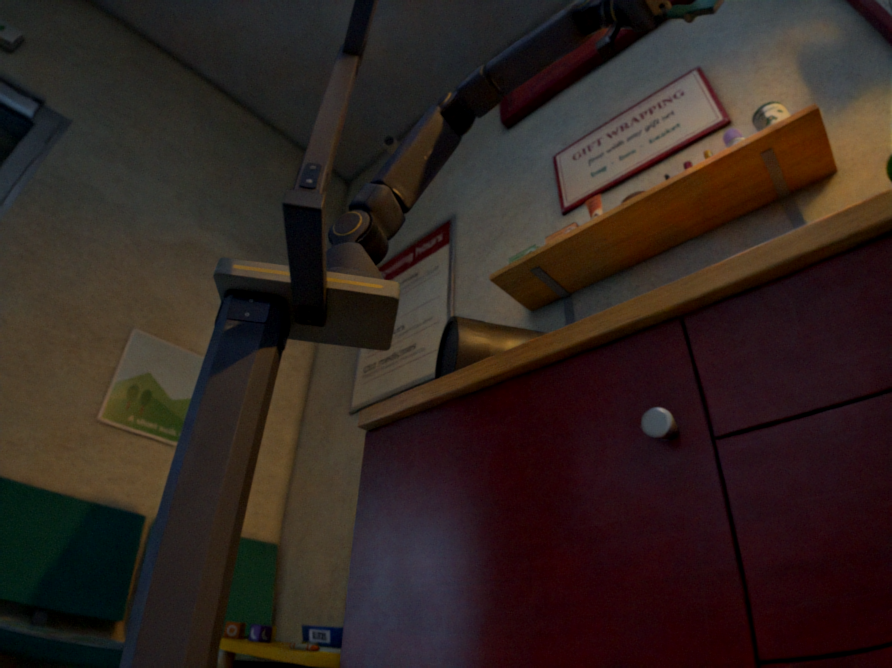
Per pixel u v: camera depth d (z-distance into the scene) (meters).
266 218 2.449
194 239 2.102
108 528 1.436
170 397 1.787
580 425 0.573
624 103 1.549
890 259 0.402
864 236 0.420
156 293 1.891
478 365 0.709
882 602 0.310
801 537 0.373
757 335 0.470
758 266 0.477
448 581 0.610
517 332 0.859
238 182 2.394
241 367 0.628
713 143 1.236
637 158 1.389
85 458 1.508
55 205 1.693
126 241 1.865
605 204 1.426
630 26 0.703
